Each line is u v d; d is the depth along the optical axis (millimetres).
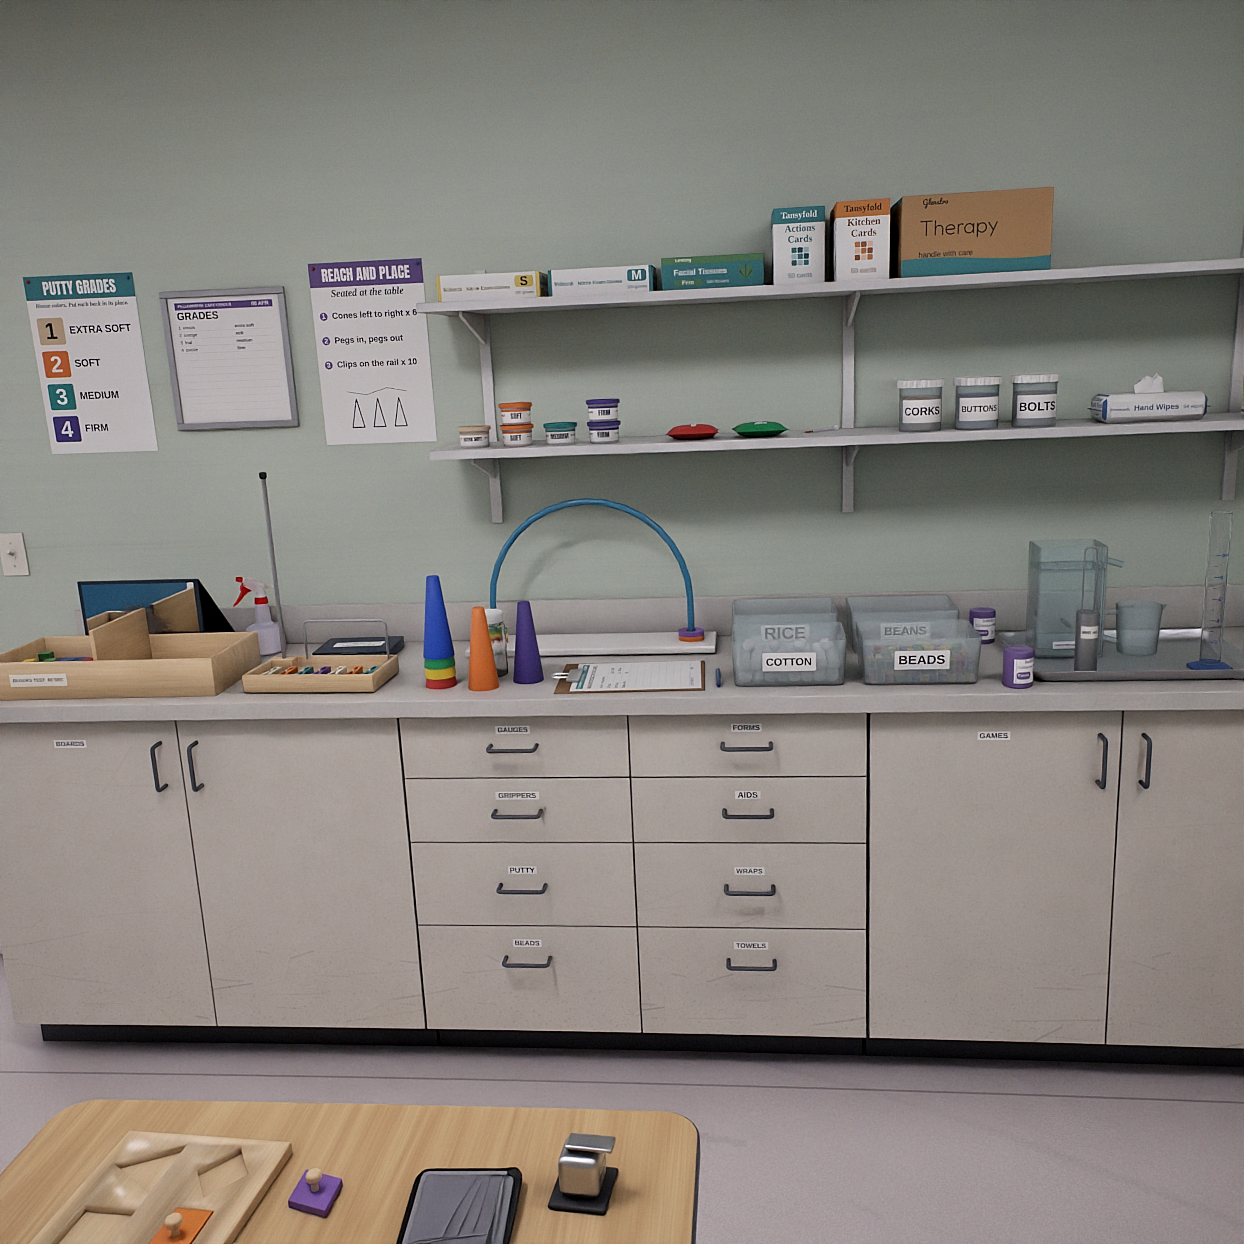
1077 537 2715
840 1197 2200
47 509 2961
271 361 2806
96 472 2925
